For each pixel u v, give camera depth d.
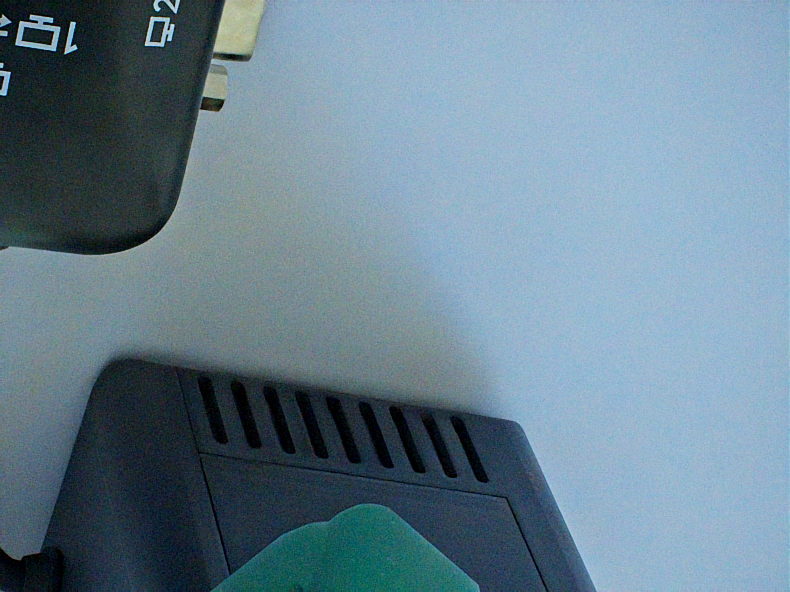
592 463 0.322
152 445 0.275
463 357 0.307
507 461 0.298
